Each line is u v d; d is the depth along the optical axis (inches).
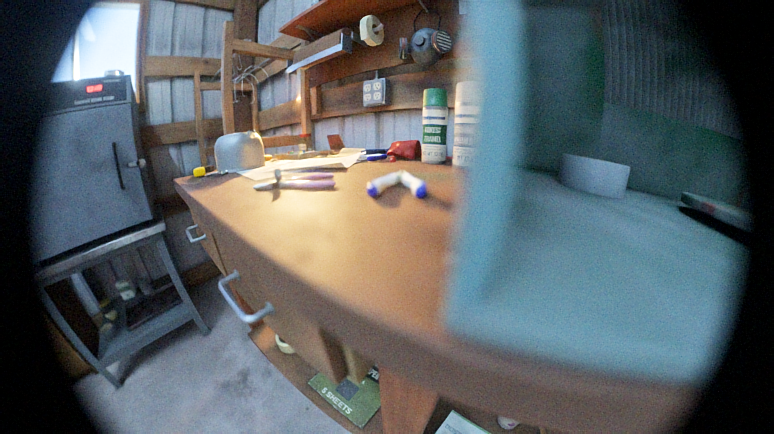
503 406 2.15
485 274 2.10
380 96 28.44
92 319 19.84
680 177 8.55
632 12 7.02
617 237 3.90
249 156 20.04
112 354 15.19
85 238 13.18
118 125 15.65
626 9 7.17
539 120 15.00
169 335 29.89
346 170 16.30
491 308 2.38
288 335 8.75
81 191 12.26
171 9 24.36
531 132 15.73
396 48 24.81
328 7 21.29
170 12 24.56
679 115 7.60
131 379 17.19
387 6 22.05
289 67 28.85
